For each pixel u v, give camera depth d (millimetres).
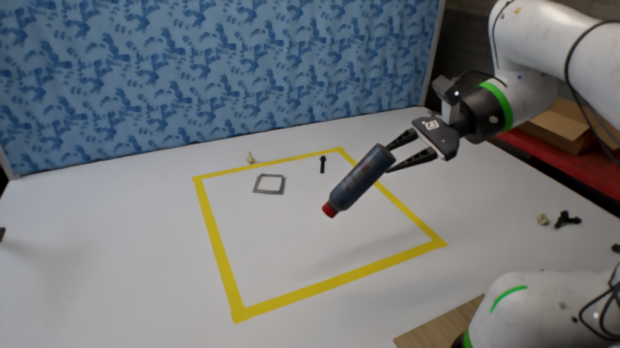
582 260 854
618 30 326
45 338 642
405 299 760
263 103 1418
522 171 1244
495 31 546
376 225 976
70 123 1135
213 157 1285
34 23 949
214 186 1125
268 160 1274
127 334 666
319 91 1499
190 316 711
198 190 1103
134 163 1237
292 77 1411
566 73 393
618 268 477
